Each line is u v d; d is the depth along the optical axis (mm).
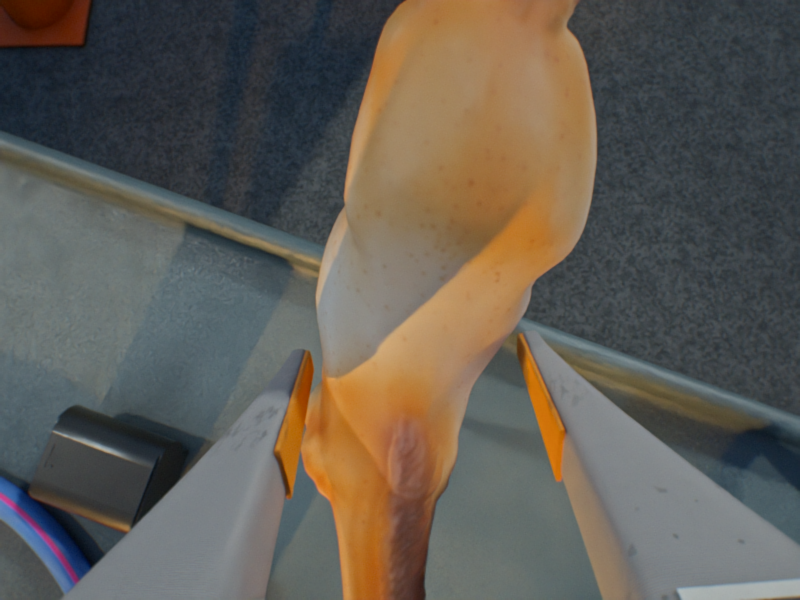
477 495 270
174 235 303
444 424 122
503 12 94
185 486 94
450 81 93
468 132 93
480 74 93
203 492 92
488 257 100
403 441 116
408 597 114
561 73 97
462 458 274
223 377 287
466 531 267
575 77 99
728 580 67
